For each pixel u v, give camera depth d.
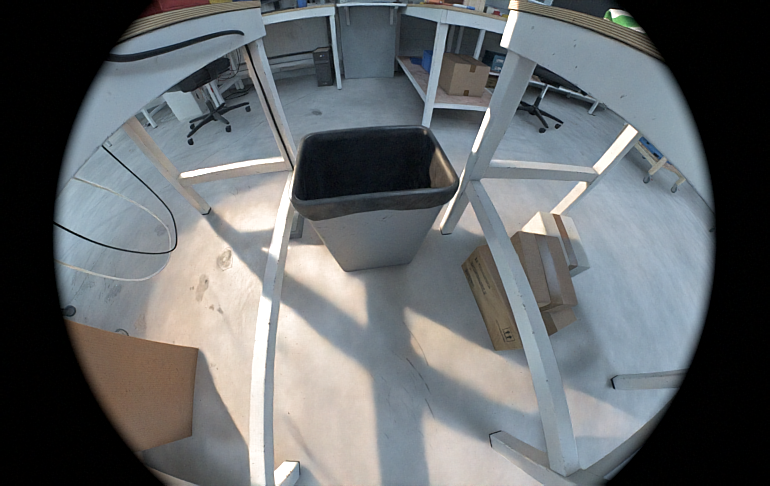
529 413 0.512
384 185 0.715
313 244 0.858
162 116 1.870
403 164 0.652
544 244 0.565
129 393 0.288
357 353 0.634
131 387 0.301
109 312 0.601
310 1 1.450
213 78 1.101
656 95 0.110
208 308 0.680
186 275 0.749
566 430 0.252
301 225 0.876
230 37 0.284
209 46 0.236
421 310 0.718
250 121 1.509
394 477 0.427
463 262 0.826
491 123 0.446
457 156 1.231
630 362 0.553
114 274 0.710
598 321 0.668
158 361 0.413
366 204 0.406
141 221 0.911
